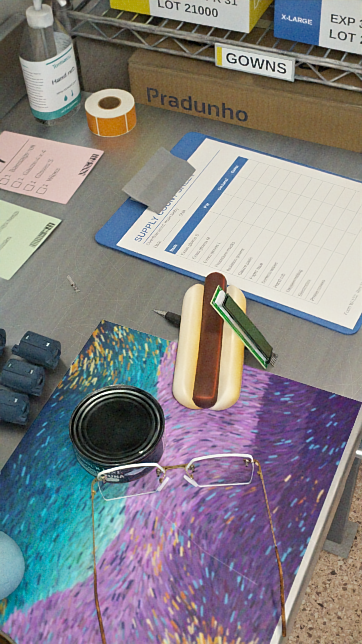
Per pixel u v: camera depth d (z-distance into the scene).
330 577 1.591
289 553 0.673
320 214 0.937
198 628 0.636
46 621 0.646
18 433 0.768
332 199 0.953
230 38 1.205
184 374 0.745
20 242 0.938
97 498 0.716
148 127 1.070
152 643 0.631
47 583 0.667
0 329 0.820
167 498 0.712
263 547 0.678
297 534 0.684
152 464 0.697
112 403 0.745
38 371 0.783
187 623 0.640
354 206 0.943
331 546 1.627
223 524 0.694
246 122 1.174
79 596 0.658
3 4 1.068
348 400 0.770
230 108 1.167
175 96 1.192
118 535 0.692
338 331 0.826
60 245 0.932
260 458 0.734
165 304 0.865
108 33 1.348
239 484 0.718
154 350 0.821
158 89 1.195
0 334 0.820
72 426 0.730
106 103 1.074
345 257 0.890
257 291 0.864
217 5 1.029
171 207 0.958
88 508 0.710
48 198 0.986
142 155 1.032
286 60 1.003
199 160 1.013
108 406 0.743
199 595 0.654
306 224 0.928
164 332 0.840
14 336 0.847
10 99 1.104
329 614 1.543
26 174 1.018
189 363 0.758
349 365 0.800
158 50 1.080
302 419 0.758
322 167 0.998
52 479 0.731
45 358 0.797
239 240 0.916
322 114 1.112
